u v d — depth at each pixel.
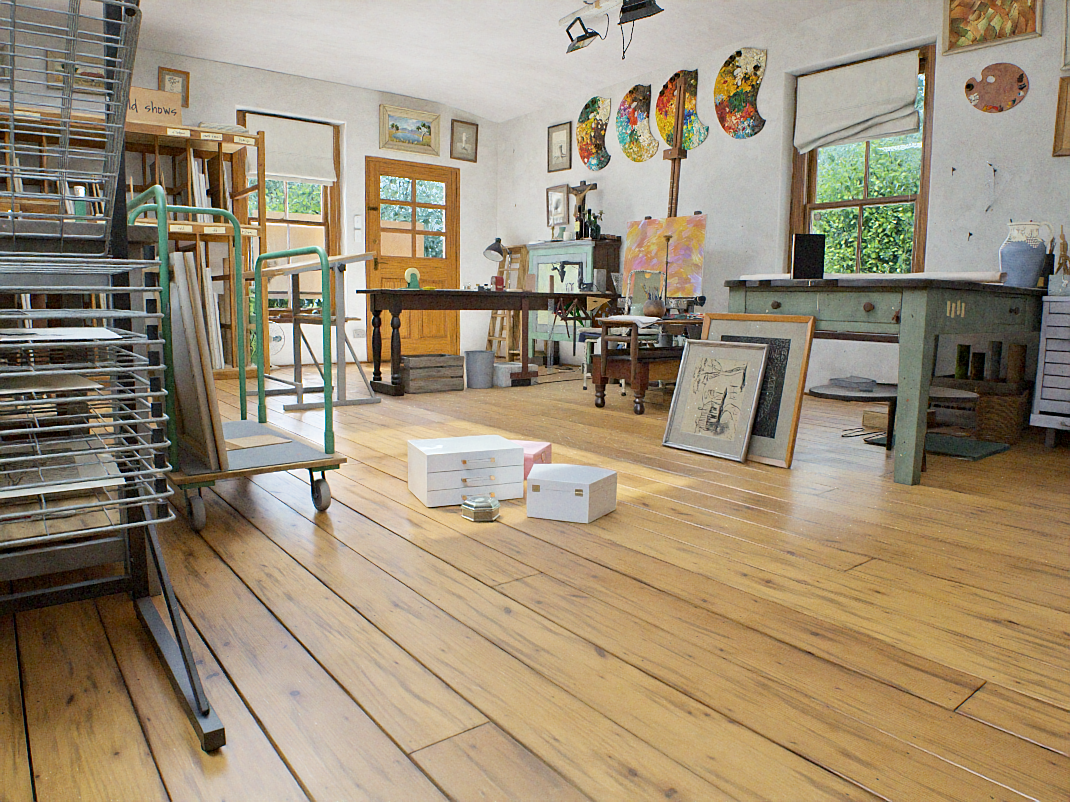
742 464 2.966
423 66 6.392
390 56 6.122
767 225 5.445
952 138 4.341
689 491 2.528
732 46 5.559
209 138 5.474
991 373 3.971
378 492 2.462
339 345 4.375
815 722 1.118
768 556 1.880
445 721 1.117
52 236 1.268
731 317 3.192
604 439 3.474
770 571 1.775
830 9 4.860
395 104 7.288
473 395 5.010
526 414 4.206
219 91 6.245
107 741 1.029
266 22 5.321
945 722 1.112
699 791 0.956
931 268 4.511
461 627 1.449
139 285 1.470
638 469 2.856
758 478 2.730
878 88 4.740
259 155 5.724
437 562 1.811
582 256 6.555
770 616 1.513
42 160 5.490
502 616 1.504
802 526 2.136
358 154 7.110
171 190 6.069
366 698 1.178
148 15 5.128
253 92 6.424
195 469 2.000
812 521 2.187
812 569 1.787
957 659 1.317
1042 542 1.985
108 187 1.254
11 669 1.218
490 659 1.319
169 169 6.076
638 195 6.471
